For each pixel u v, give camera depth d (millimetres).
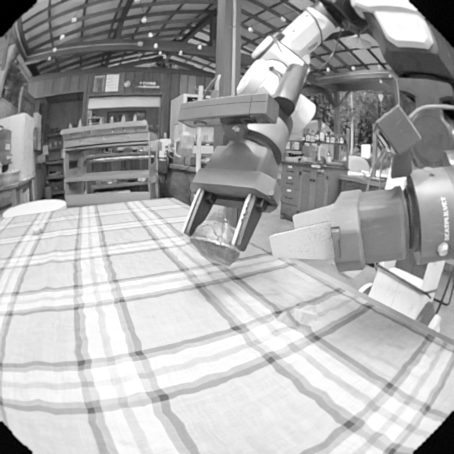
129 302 321
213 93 305
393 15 242
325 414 158
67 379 177
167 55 5875
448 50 174
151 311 306
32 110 3178
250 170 312
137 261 448
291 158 3437
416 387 154
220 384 201
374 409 149
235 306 326
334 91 5443
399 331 248
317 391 185
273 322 288
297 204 3402
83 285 351
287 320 286
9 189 1616
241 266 442
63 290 329
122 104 4203
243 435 147
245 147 330
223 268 431
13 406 112
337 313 302
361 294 346
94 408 154
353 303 322
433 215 160
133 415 157
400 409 136
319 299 338
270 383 201
